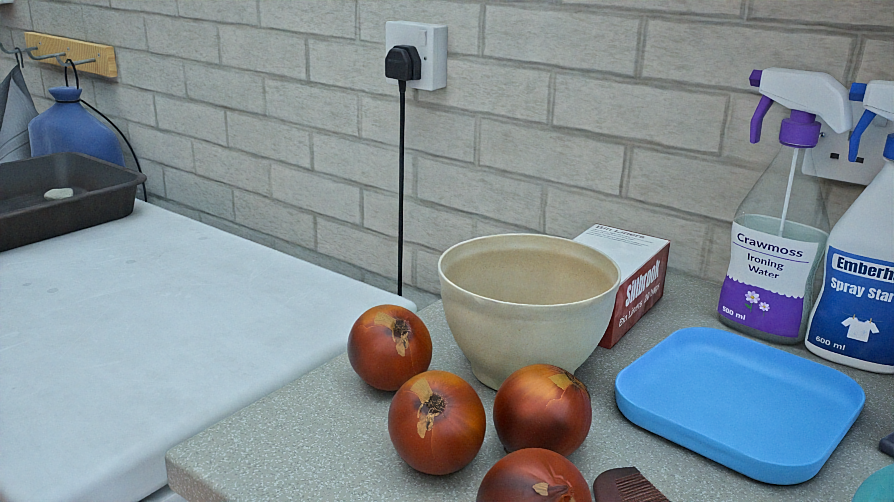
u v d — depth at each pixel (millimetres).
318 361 838
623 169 946
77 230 1154
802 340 773
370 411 652
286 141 1318
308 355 835
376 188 1218
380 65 1138
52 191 1244
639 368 698
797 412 661
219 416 741
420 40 1033
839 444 623
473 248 738
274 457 592
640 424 629
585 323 626
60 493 627
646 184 933
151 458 687
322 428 628
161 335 866
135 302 941
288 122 1300
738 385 699
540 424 553
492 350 637
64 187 1332
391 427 558
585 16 918
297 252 1390
